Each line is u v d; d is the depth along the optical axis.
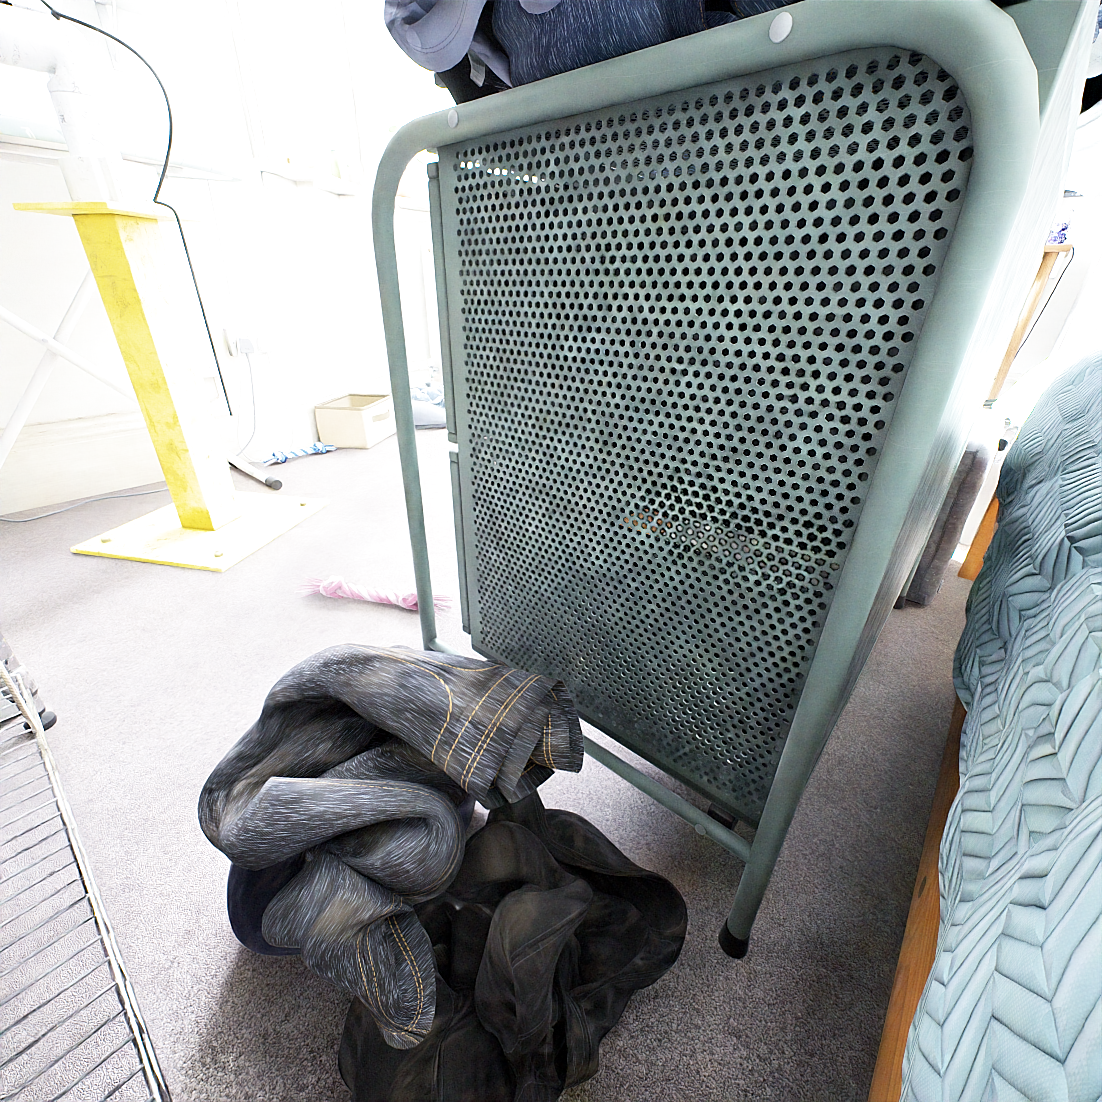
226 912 0.525
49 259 1.333
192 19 1.391
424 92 2.316
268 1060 0.426
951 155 0.232
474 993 0.375
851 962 0.493
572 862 0.485
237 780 0.437
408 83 2.253
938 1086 0.131
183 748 0.709
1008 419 1.208
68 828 0.498
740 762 0.435
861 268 0.267
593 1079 0.418
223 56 1.462
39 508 1.444
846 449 0.301
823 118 0.419
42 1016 0.449
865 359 0.279
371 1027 0.380
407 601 0.996
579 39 0.320
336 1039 0.438
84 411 1.478
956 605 1.059
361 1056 0.377
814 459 0.314
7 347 1.327
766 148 0.276
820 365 0.295
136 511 1.434
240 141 1.550
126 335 1.097
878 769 0.693
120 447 1.548
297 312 1.867
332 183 1.835
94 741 0.718
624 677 0.494
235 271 1.644
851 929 0.519
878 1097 0.251
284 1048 0.433
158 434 1.198
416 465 0.589
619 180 0.596
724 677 0.416
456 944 0.433
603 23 0.306
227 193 1.566
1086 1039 0.097
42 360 1.249
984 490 1.239
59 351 1.239
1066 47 0.202
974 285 0.227
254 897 0.476
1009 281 0.402
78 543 1.256
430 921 0.452
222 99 1.489
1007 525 0.406
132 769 0.678
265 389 1.821
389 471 1.769
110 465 1.544
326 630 0.954
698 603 0.428
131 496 1.533
